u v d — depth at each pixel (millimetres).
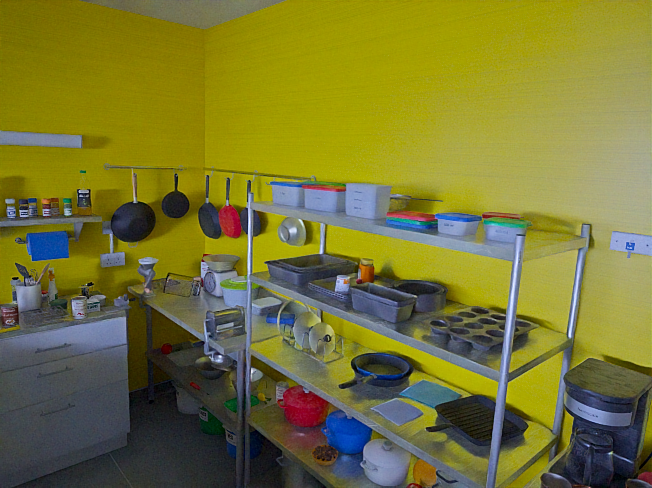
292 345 2345
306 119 2596
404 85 2079
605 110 1499
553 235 1556
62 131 2854
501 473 1455
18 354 2408
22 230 2799
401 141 2119
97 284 3137
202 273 3294
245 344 2373
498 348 1485
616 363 1540
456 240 1383
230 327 2549
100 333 2666
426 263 2075
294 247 2781
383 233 1594
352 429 2122
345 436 2101
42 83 2746
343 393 1905
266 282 2153
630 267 1485
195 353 3388
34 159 2781
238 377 2424
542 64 1631
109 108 3009
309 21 2507
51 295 2767
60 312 2684
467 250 1358
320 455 2063
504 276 1806
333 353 2290
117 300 2775
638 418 1361
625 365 1521
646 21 1397
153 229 3331
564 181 1611
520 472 1494
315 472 2002
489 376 1342
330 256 2391
